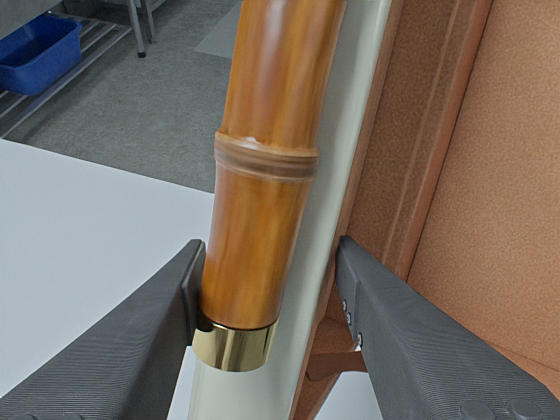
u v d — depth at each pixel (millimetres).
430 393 61
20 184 487
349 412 339
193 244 125
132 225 455
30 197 474
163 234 449
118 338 76
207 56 2298
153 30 2316
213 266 104
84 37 2380
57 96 1994
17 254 423
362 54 101
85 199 476
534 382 63
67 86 2052
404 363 69
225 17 2622
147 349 74
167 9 2663
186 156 1756
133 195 484
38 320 378
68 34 1751
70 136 1806
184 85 2101
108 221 457
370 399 347
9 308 384
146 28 2293
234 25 2555
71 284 404
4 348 359
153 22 2536
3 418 57
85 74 2129
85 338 76
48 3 1531
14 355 355
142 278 412
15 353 357
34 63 1621
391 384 75
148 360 72
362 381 357
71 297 395
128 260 425
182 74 2167
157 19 2565
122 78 2119
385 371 79
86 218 458
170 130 1863
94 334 77
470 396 60
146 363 71
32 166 507
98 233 446
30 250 427
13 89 1693
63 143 1774
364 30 100
